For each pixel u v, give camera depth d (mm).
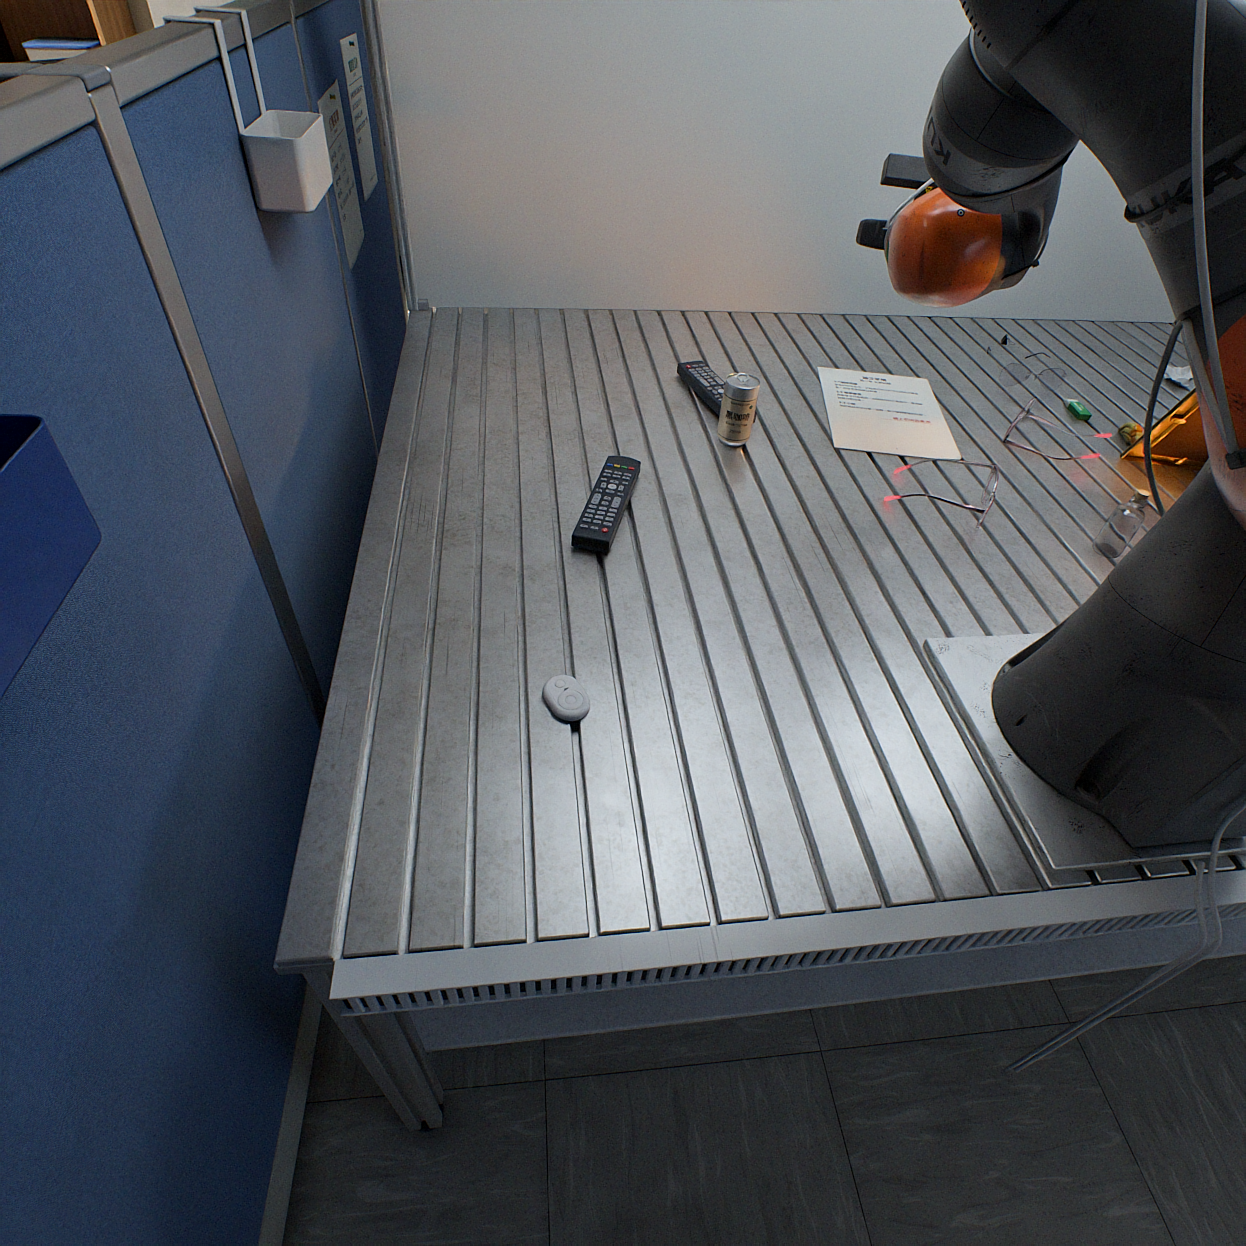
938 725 783
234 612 877
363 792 697
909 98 1322
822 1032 1211
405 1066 836
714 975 625
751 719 774
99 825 592
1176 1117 1147
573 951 594
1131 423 1256
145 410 683
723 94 1286
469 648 822
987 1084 1168
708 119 1311
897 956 645
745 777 721
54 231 555
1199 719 616
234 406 893
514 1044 1171
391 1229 997
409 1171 1044
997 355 1498
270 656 994
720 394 1241
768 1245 1008
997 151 622
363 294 1627
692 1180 1057
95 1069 574
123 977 618
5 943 483
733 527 1014
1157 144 470
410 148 1290
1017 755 746
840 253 1506
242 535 908
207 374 815
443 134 1281
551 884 631
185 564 755
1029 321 1648
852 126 1344
